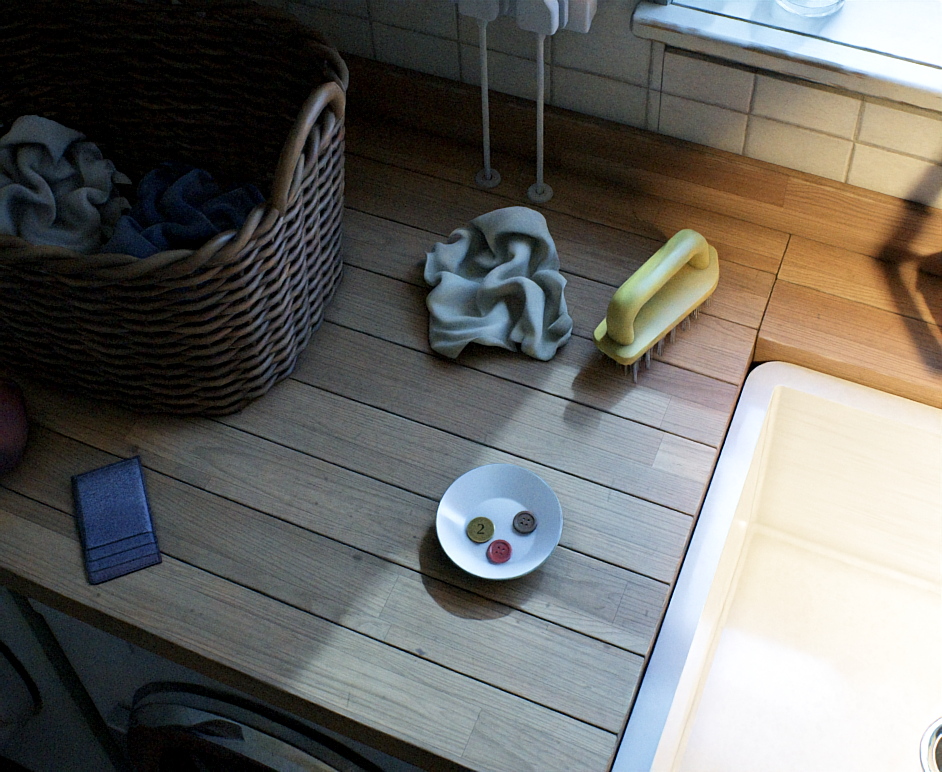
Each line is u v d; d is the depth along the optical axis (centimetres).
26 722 162.2
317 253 116.6
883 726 122.8
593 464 113.6
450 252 125.9
